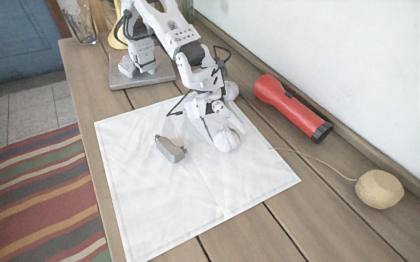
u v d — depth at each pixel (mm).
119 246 327
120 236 336
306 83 523
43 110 1691
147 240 332
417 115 357
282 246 330
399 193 339
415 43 329
